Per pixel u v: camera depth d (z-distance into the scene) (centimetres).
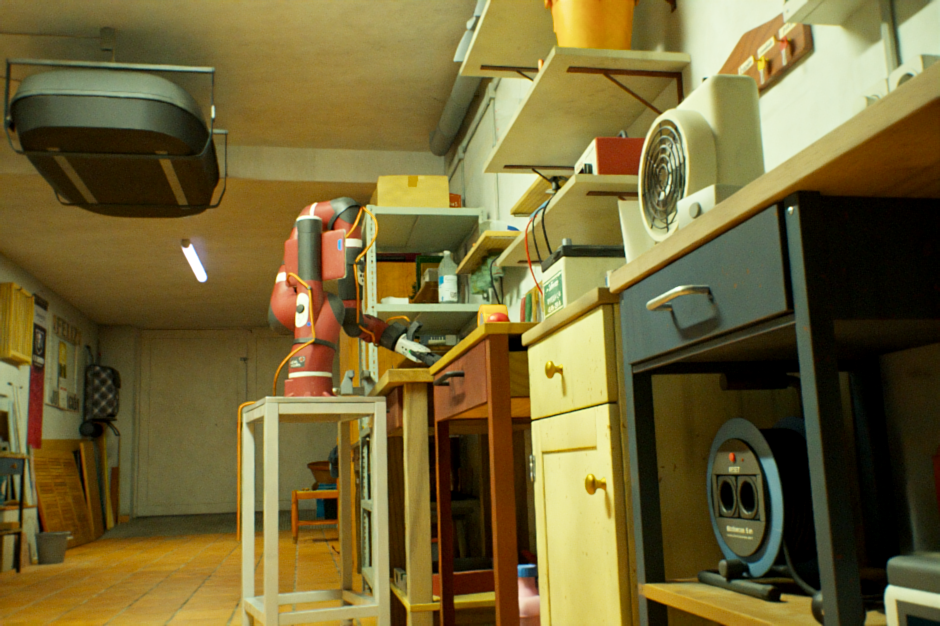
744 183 117.0
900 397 132.5
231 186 533.0
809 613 94.3
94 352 1070.9
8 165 497.7
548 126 237.8
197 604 429.7
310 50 410.5
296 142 521.9
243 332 1149.5
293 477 1132.1
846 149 74.8
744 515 112.8
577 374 148.1
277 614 251.5
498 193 399.9
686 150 117.4
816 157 79.2
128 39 394.0
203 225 686.3
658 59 200.9
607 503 133.9
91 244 729.4
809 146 80.3
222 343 1143.5
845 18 144.2
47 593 495.9
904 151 74.9
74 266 799.8
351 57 418.8
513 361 187.3
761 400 138.3
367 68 430.6
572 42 205.5
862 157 76.1
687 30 204.6
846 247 86.1
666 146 123.8
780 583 117.8
